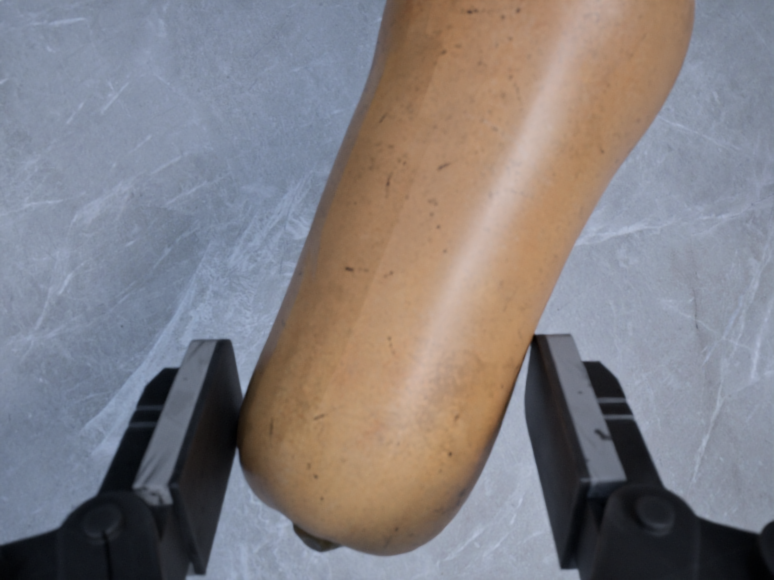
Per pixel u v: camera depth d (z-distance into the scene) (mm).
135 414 113
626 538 86
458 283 108
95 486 304
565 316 338
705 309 345
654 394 332
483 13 106
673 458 326
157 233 334
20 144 340
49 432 308
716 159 365
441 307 107
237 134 349
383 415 107
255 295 330
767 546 84
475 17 106
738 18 388
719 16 387
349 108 357
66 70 351
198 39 360
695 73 377
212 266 332
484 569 308
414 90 112
